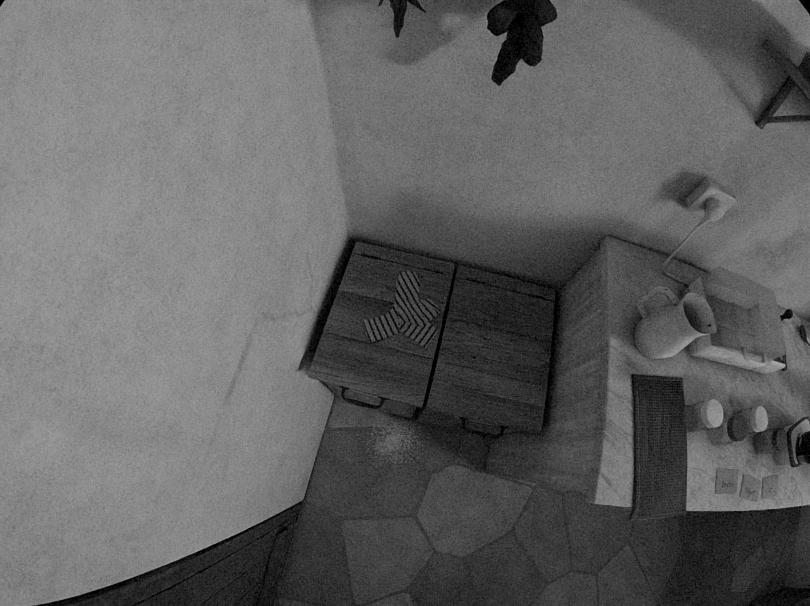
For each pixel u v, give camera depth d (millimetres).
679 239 687
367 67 538
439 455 1372
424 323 936
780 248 548
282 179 571
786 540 1060
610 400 597
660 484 528
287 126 527
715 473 530
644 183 593
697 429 569
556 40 405
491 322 957
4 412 163
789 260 559
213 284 456
